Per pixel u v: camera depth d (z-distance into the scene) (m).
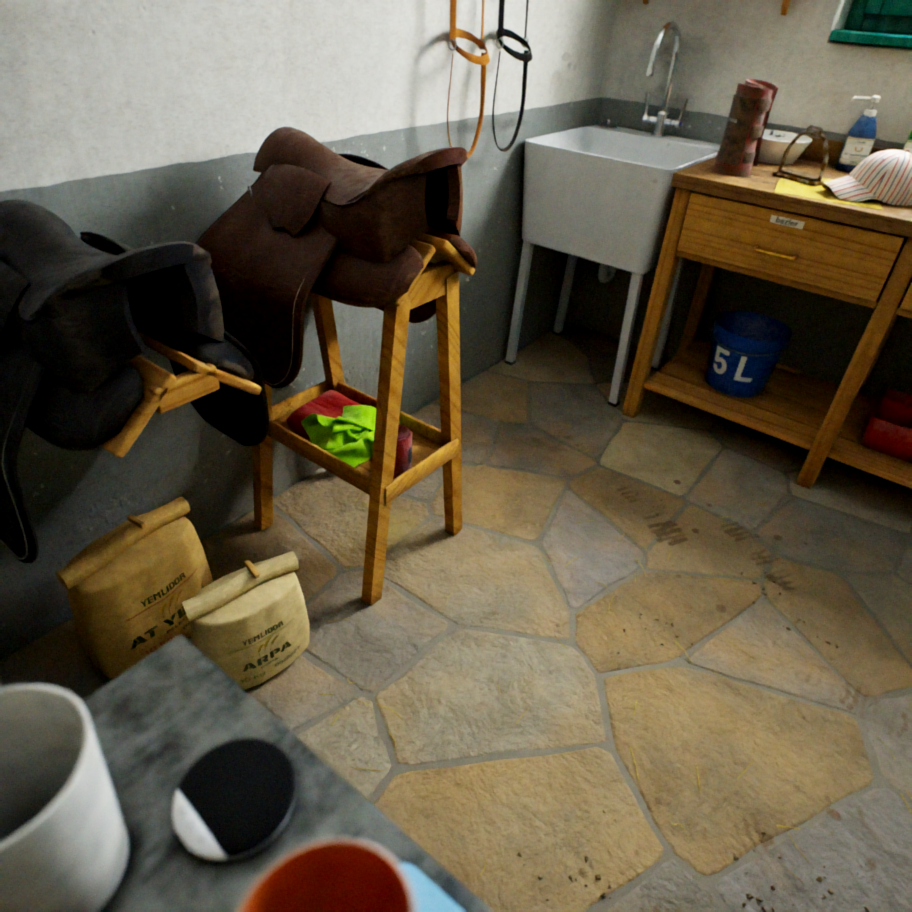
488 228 2.306
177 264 0.861
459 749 1.348
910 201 1.759
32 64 1.078
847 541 1.943
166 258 0.845
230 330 1.410
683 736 1.400
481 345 2.592
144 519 1.387
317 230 1.248
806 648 1.611
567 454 2.226
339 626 1.585
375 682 1.465
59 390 0.905
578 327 3.070
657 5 2.321
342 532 1.853
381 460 1.427
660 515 1.993
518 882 1.154
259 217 1.320
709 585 1.765
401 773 1.302
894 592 1.784
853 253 1.764
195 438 1.646
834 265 1.803
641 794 1.294
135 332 0.875
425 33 1.720
